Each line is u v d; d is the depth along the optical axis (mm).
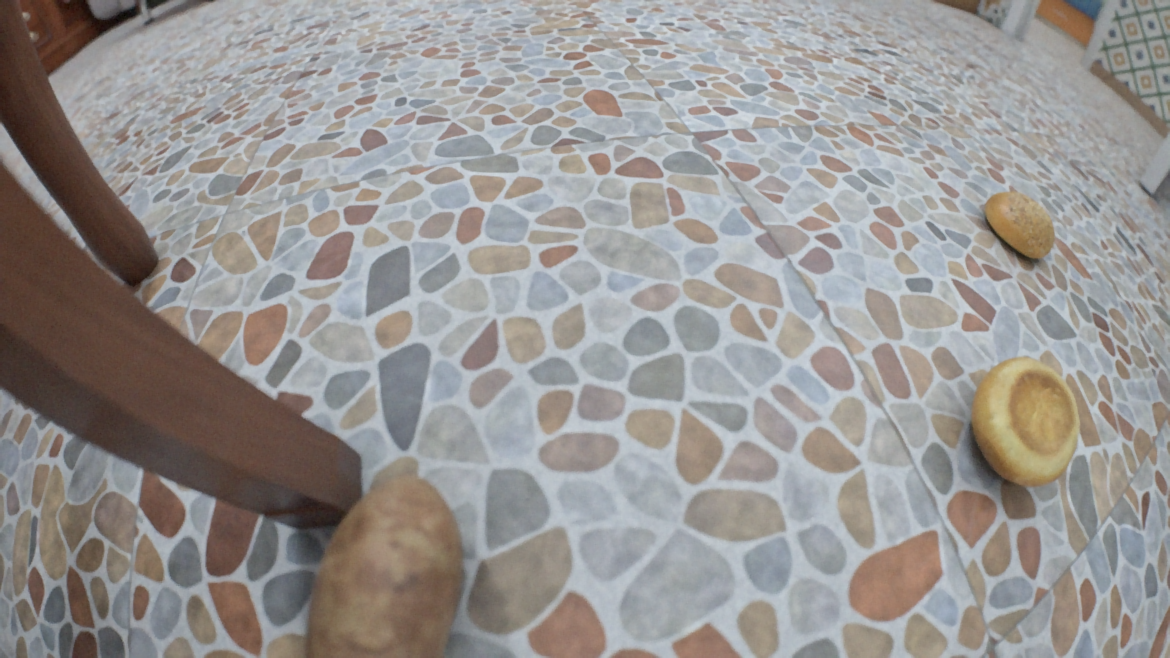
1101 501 148
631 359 223
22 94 122
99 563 133
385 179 319
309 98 426
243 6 886
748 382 214
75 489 154
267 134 380
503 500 178
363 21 611
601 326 235
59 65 1197
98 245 213
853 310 243
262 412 125
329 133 370
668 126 368
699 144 350
